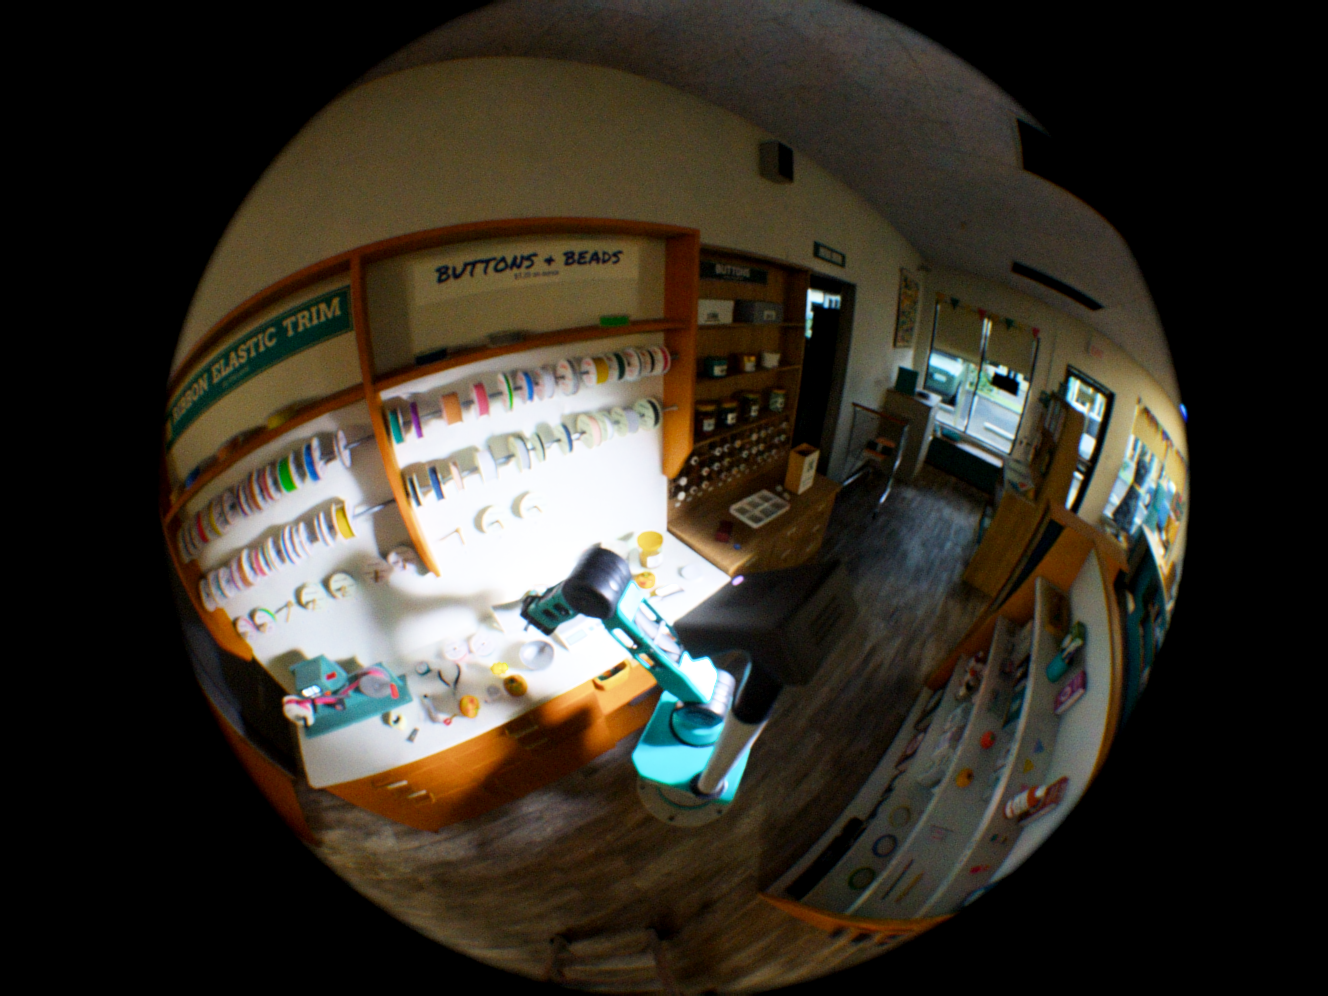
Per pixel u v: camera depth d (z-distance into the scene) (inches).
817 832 37.79
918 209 64.50
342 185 13.74
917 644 73.44
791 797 45.68
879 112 24.77
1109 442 72.66
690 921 23.08
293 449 18.50
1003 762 18.57
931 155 31.24
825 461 120.19
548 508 40.28
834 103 26.91
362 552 26.95
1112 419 67.81
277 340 13.71
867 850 22.73
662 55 20.14
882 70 13.00
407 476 27.00
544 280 30.19
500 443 34.79
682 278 37.04
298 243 13.59
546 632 27.32
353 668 28.10
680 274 37.01
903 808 27.05
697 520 59.72
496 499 36.91
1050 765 9.73
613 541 48.63
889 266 101.44
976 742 24.46
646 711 60.96
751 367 58.47
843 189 66.21
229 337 8.52
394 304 21.37
